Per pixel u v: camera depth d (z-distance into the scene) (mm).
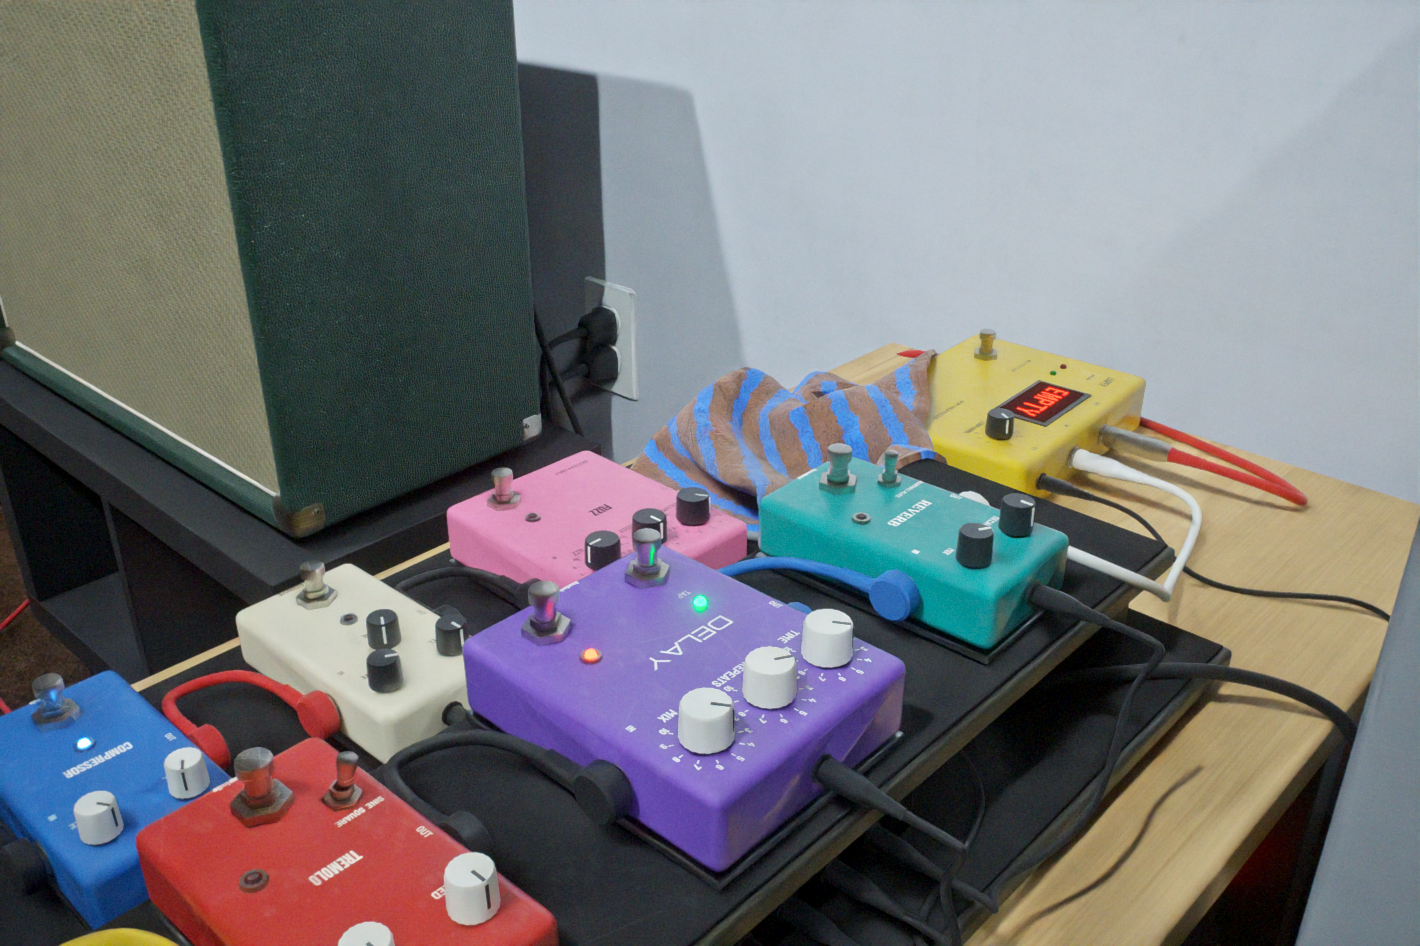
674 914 371
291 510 971
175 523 1046
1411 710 245
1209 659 582
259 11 829
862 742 414
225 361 987
